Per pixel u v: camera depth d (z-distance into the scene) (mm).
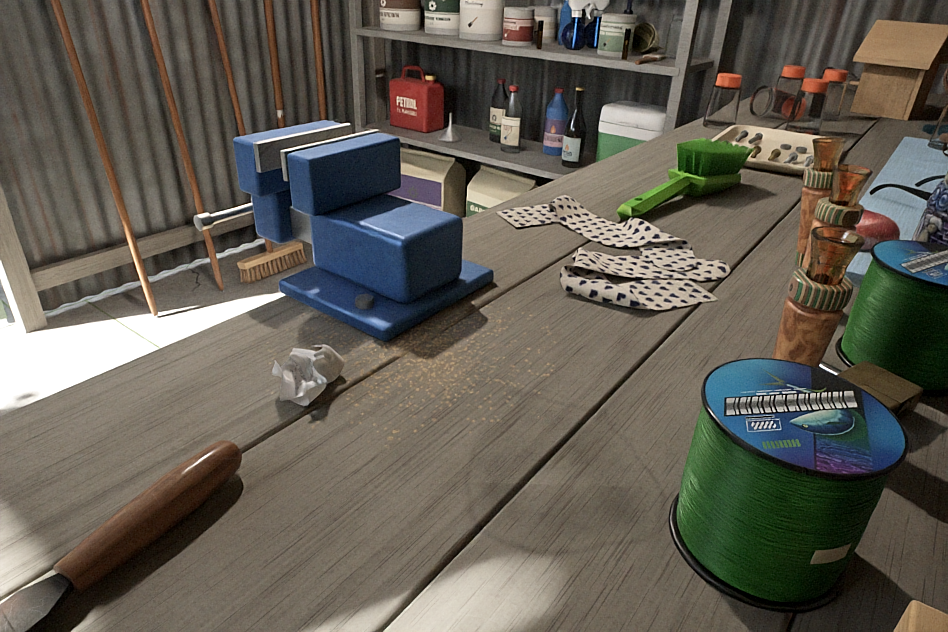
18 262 2065
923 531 352
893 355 467
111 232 2359
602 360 493
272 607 295
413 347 503
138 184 2373
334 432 406
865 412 299
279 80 2569
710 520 307
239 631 284
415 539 333
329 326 523
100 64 2144
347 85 3034
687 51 1850
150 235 2464
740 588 309
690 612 302
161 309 2335
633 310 568
